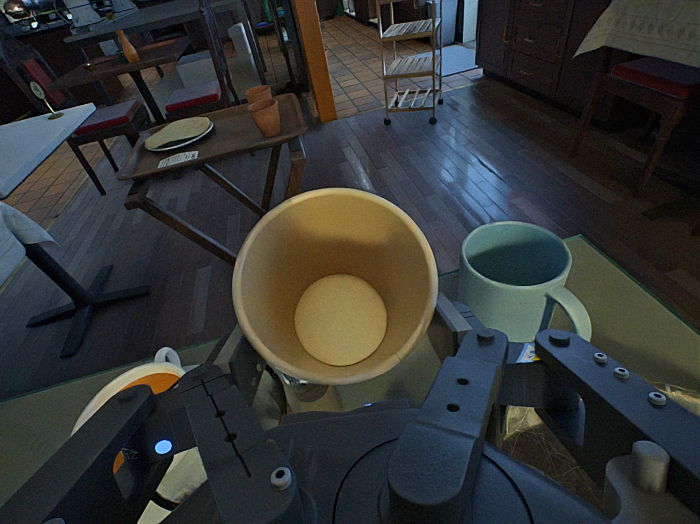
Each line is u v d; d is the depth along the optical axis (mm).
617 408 71
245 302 136
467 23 3793
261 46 5903
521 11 2312
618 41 1274
